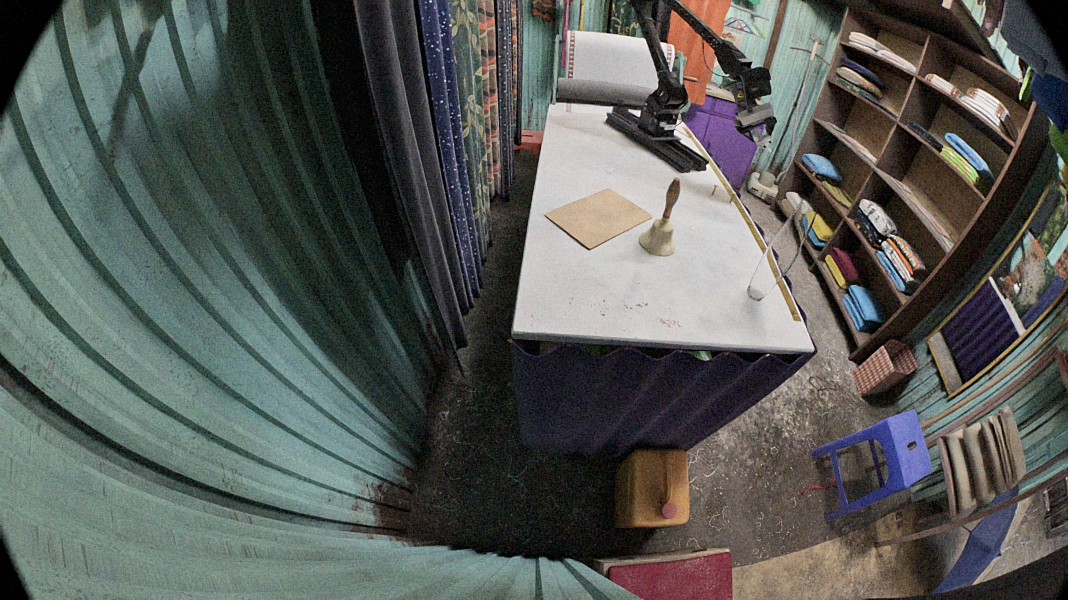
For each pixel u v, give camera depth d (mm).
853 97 1271
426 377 1229
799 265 1873
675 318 543
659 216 719
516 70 1199
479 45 622
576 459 1161
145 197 157
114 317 139
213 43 165
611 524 1017
